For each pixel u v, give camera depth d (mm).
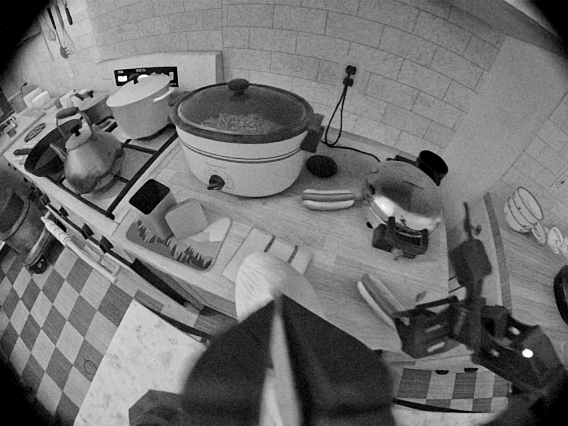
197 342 416
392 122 637
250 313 85
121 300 1132
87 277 1160
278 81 649
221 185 459
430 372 1038
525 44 264
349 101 634
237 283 283
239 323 74
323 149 656
